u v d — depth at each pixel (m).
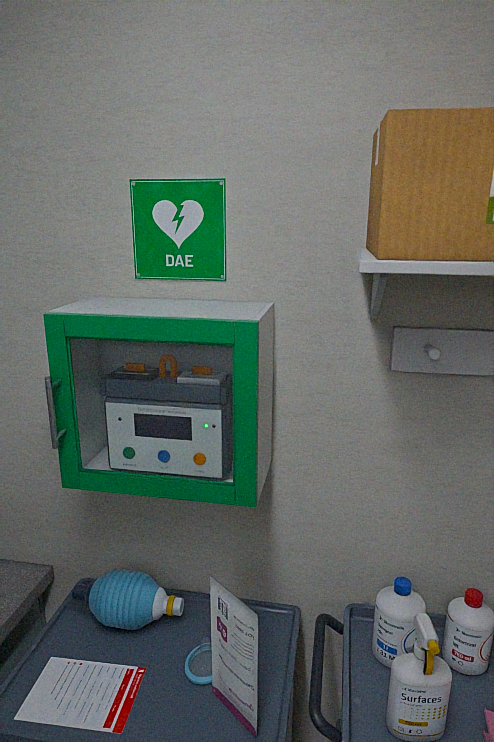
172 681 1.080
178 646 1.166
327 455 1.179
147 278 1.135
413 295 1.048
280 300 1.100
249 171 1.039
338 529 1.227
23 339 1.239
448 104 0.943
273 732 0.974
